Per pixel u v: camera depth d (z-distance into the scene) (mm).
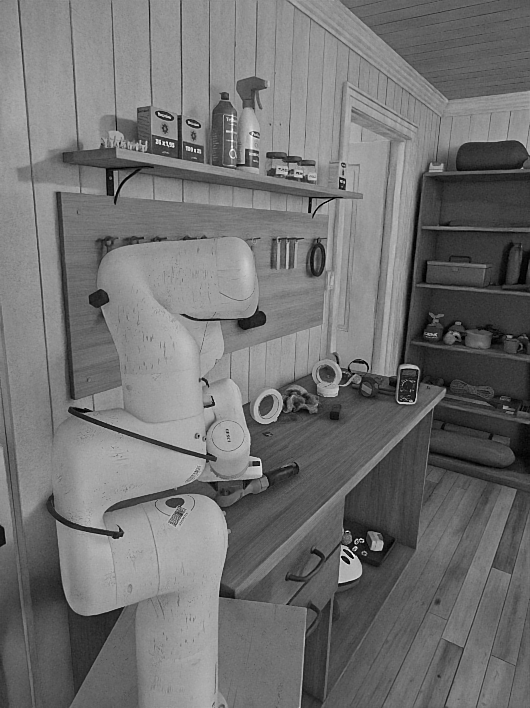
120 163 1018
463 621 1901
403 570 2007
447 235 3187
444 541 2394
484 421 3276
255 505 1089
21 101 940
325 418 1605
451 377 3343
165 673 530
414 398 1753
